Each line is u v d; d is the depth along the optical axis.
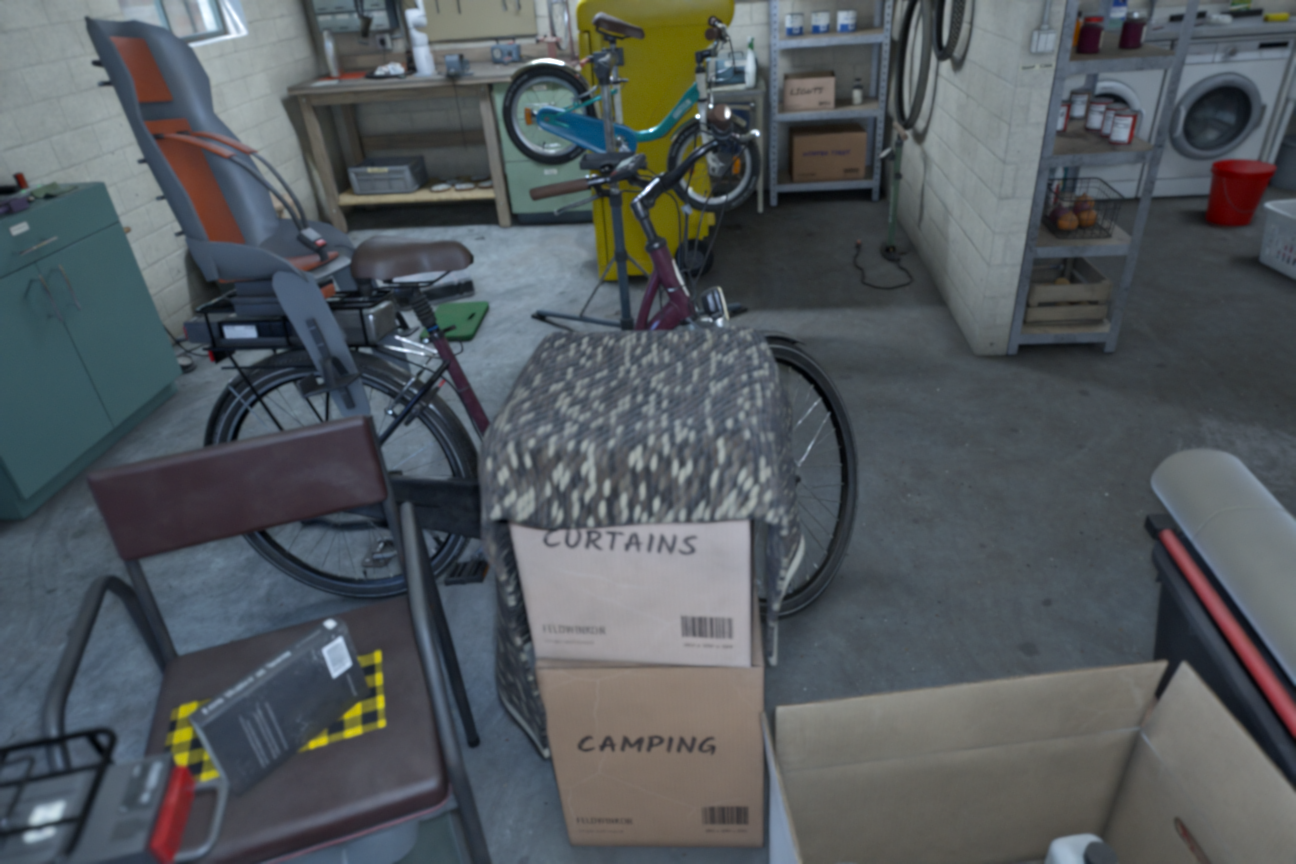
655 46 3.659
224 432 2.085
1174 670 1.489
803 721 1.250
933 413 2.907
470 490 2.047
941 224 3.758
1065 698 1.278
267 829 1.137
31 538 2.633
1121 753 1.372
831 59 5.055
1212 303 3.519
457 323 3.826
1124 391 2.945
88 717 1.979
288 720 1.213
